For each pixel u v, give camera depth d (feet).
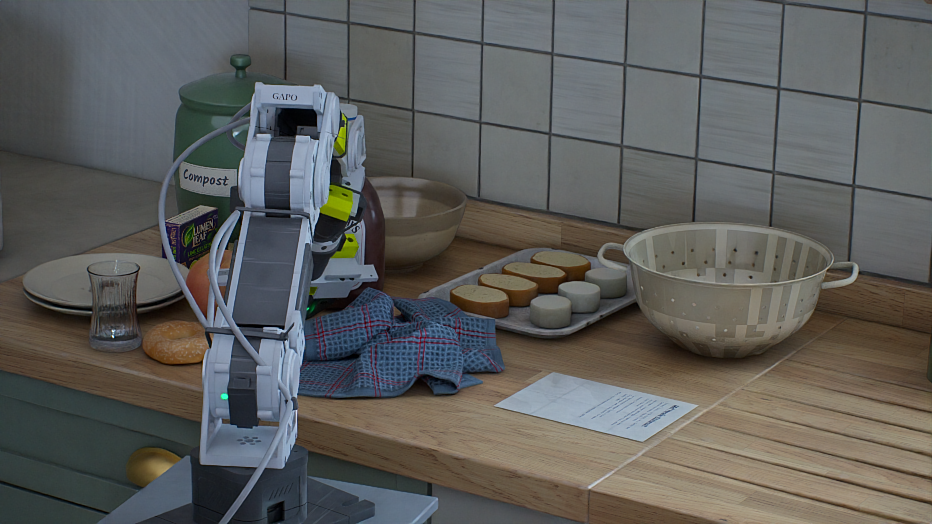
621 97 9.679
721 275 9.229
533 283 9.369
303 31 10.453
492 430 8.086
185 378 8.509
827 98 9.195
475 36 9.983
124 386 8.604
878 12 8.996
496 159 10.074
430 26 10.089
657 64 9.553
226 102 9.754
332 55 10.400
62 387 8.889
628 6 9.579
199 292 8.996
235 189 8.853
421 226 9.519
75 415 8.924
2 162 11.349
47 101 11.408
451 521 8.058
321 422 8.154
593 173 9.838
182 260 9.552
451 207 9.914
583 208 9.906
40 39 11.334
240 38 10.692
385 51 10.243
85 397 8.838
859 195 9.223
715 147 9.505
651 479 7.704
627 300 9.276
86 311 8.998
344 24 10.325
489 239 10.109
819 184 9.301
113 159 11.274
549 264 9.615
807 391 8.503
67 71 11.292
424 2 10.075
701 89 9.475
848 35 9.083
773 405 8.364
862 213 9.235
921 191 9.081
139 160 11.189
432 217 9.527
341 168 8.312
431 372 8.378
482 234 10.121
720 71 9.411
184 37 10.862
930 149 9.018
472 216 10.126
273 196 7.496
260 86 7.602
